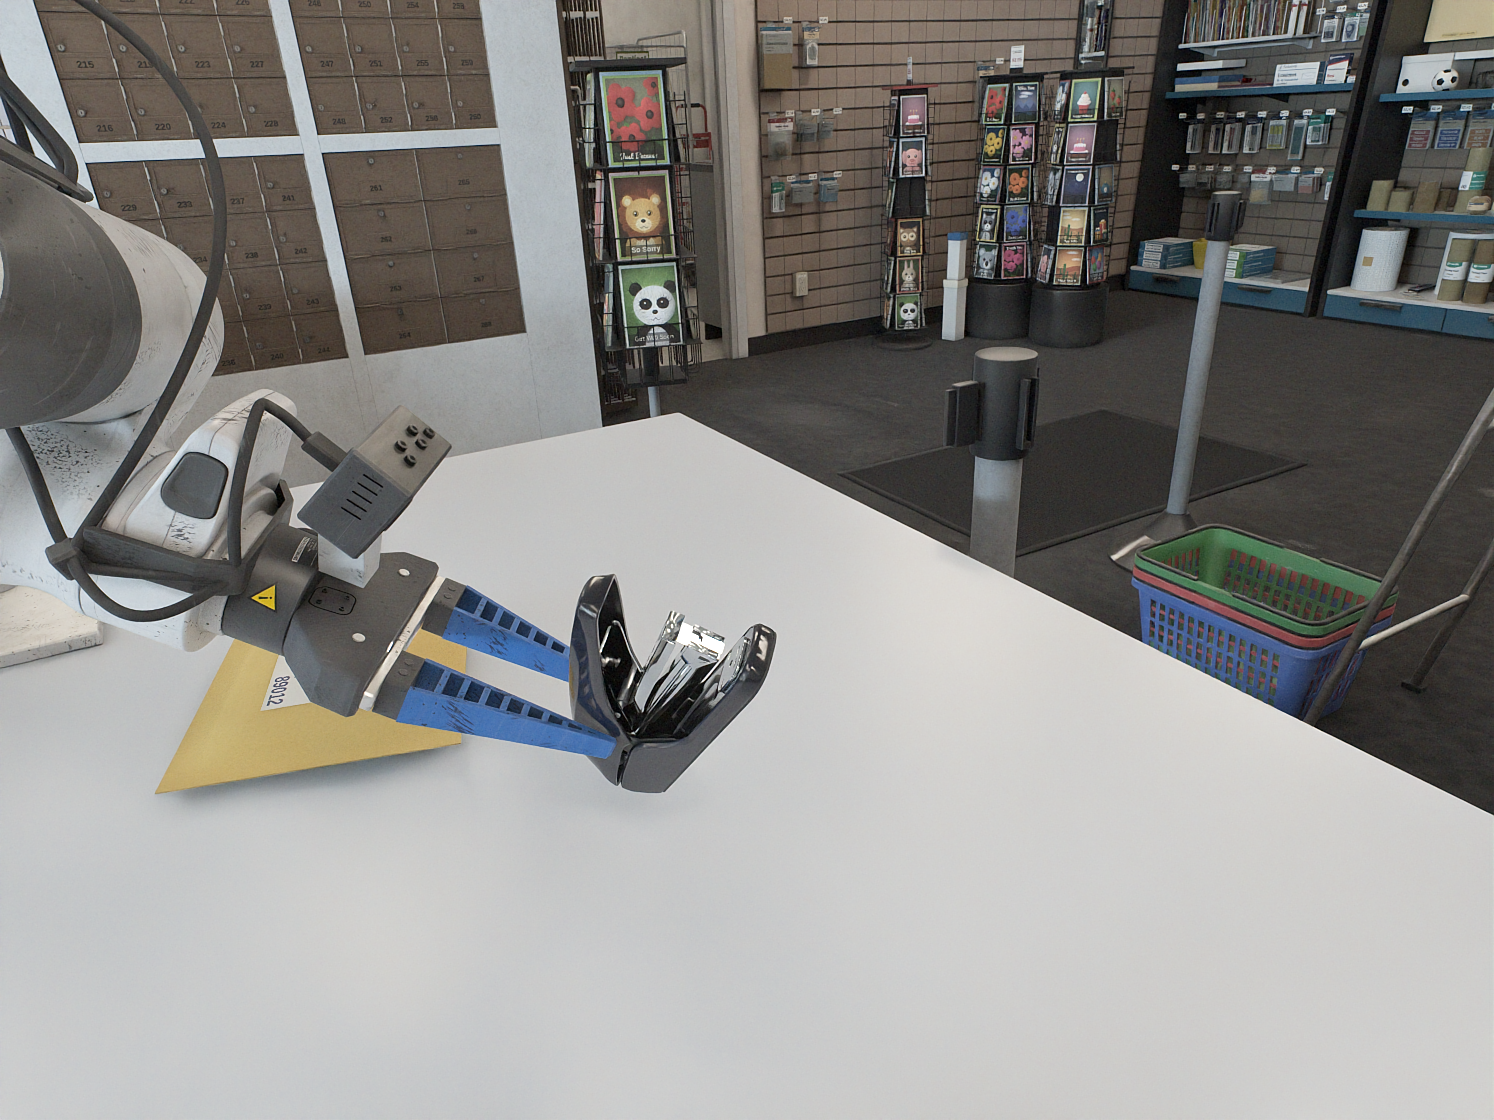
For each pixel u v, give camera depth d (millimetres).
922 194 5076
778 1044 447
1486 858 537
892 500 3327
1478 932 492
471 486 1138
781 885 536
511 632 539
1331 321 5475
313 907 537
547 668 547
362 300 3419
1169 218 6534
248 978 495
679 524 1008
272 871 565
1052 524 3075
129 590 449
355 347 3453
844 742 653
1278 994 462
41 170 436
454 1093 432
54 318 364
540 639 554
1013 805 589
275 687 689
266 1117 427
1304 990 464
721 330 5789
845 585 865
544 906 530
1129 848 552
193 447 431
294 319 3333
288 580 471
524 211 3584
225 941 518
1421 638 2380
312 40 3100
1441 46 5125
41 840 600
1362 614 1943
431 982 487
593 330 4139
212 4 2949
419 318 3533
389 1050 453
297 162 3187
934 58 5280
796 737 660
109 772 659
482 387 3724
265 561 471
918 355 5200
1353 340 5062
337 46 3137
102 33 2849
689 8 7528
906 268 5203
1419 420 3860
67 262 366
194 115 444
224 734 650
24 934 531
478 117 3408
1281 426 3869
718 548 949
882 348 5366
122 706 734
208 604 466
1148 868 538
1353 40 5411
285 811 613
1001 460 1063
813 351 5387
